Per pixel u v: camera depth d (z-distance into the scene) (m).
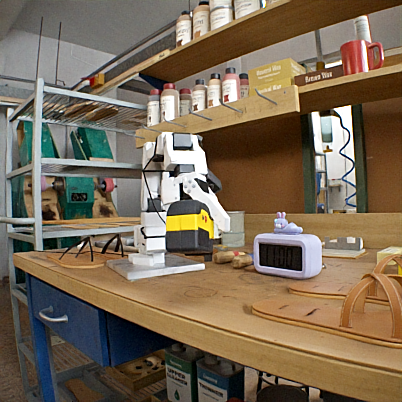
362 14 0.854
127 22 4.600
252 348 0.333
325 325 0.328
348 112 5.266
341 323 0.320
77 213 3.439
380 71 0.666
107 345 0.644
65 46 4.990
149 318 0.456
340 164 5.400
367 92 0.785
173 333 0.420
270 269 0.616
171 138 0.508
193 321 0.396
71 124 1.595
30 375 1.798
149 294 0.513
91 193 3.514
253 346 0.332
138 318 0.475
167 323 0.428
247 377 1.853
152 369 1.627
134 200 5.342
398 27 2.773
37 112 1.060
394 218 0.832
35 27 4.401
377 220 0.865
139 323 0.474
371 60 0.727
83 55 5.242
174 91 1.218
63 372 1.089
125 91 5.535
